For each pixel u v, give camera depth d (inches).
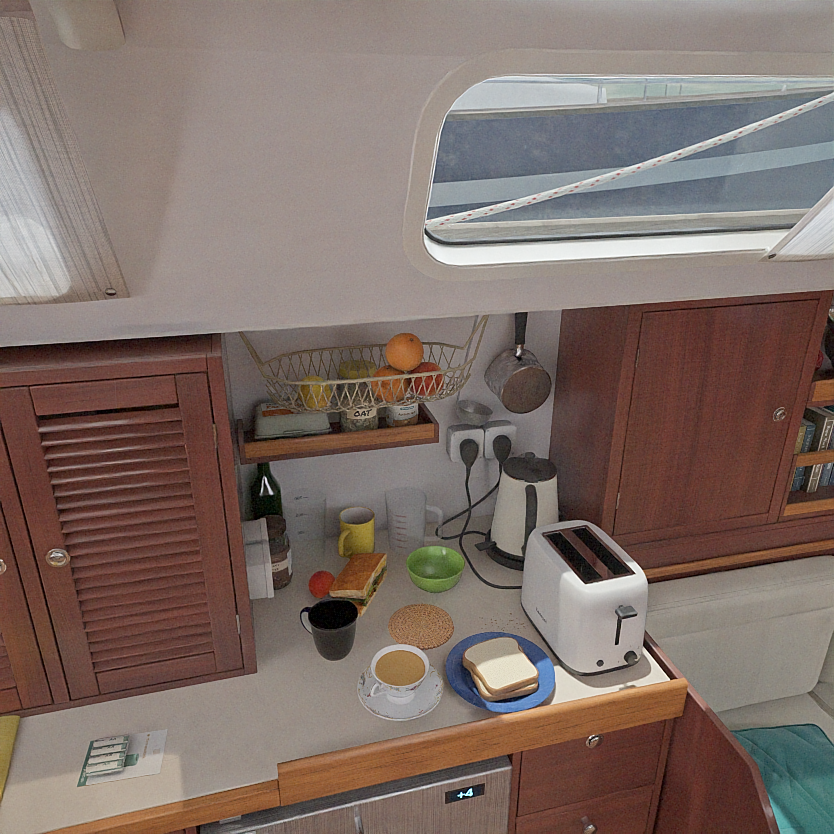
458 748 44.16
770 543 65.44
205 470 42.76
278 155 34.11
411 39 30.89
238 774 42.34
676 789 51.30
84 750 44.01
